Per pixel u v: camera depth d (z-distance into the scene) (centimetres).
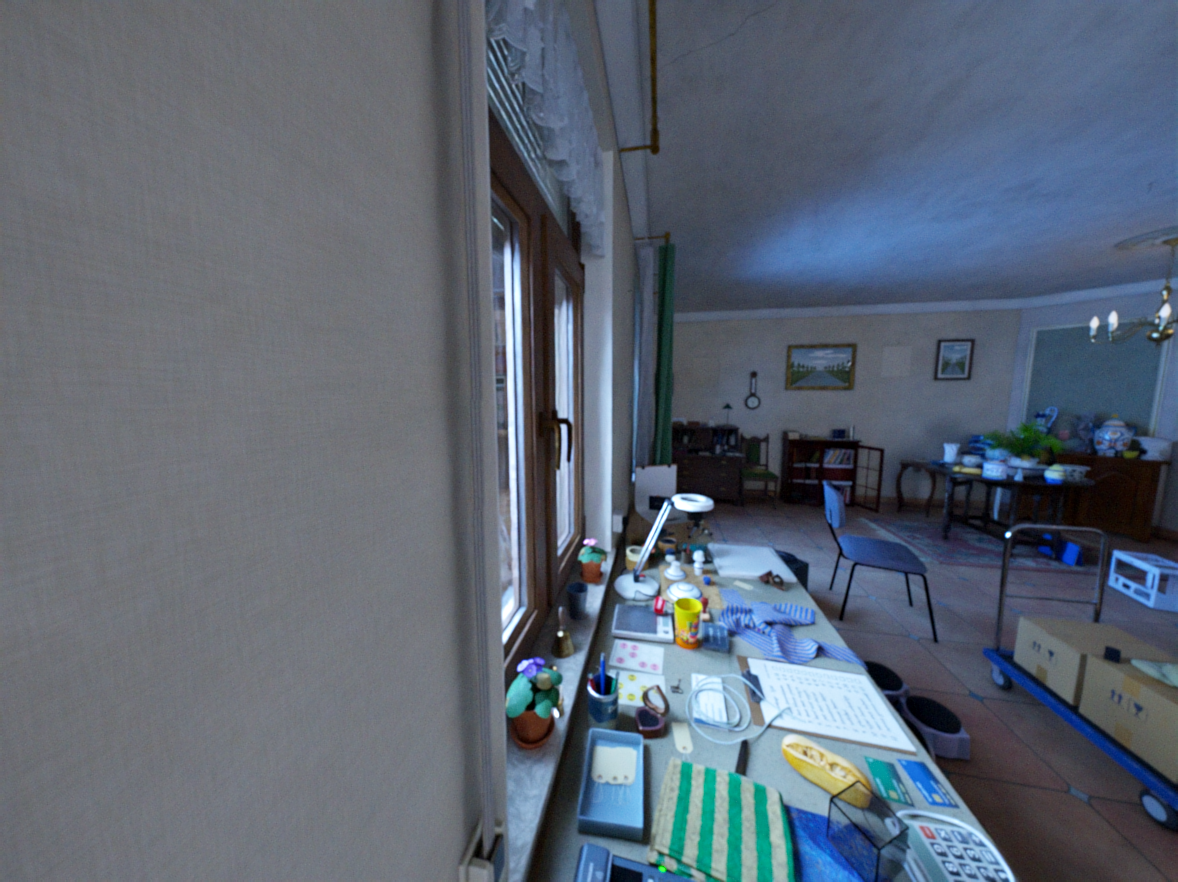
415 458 29.6
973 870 56.1
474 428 34.6
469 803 39.5
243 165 17.1
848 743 78.3
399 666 28.3
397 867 28.5
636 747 77.0
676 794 67.0
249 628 17.8
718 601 131.5
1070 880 111.3
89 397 12.6
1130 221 243.7
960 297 433.3
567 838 61.5
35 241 11.5
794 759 71.6
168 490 14.7
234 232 16.8
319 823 21.7
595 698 79.7
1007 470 344.4
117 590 13.4
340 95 22.2
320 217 21.0
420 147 29.5
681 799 66.2
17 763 11.3
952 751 147.6
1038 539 334.7
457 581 36.3
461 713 37.5
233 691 17.1
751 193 209.5
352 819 24.1
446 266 33.4
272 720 18.9
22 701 11.4
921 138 164.7
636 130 155.7
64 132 12.0
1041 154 175.7
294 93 19.4
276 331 18.7
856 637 222.9
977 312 451.8
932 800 67.2
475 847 39.9
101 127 12.8
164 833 14.8
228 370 16.7
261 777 18.4
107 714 13.2
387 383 26.4
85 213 12.5
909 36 117.8
